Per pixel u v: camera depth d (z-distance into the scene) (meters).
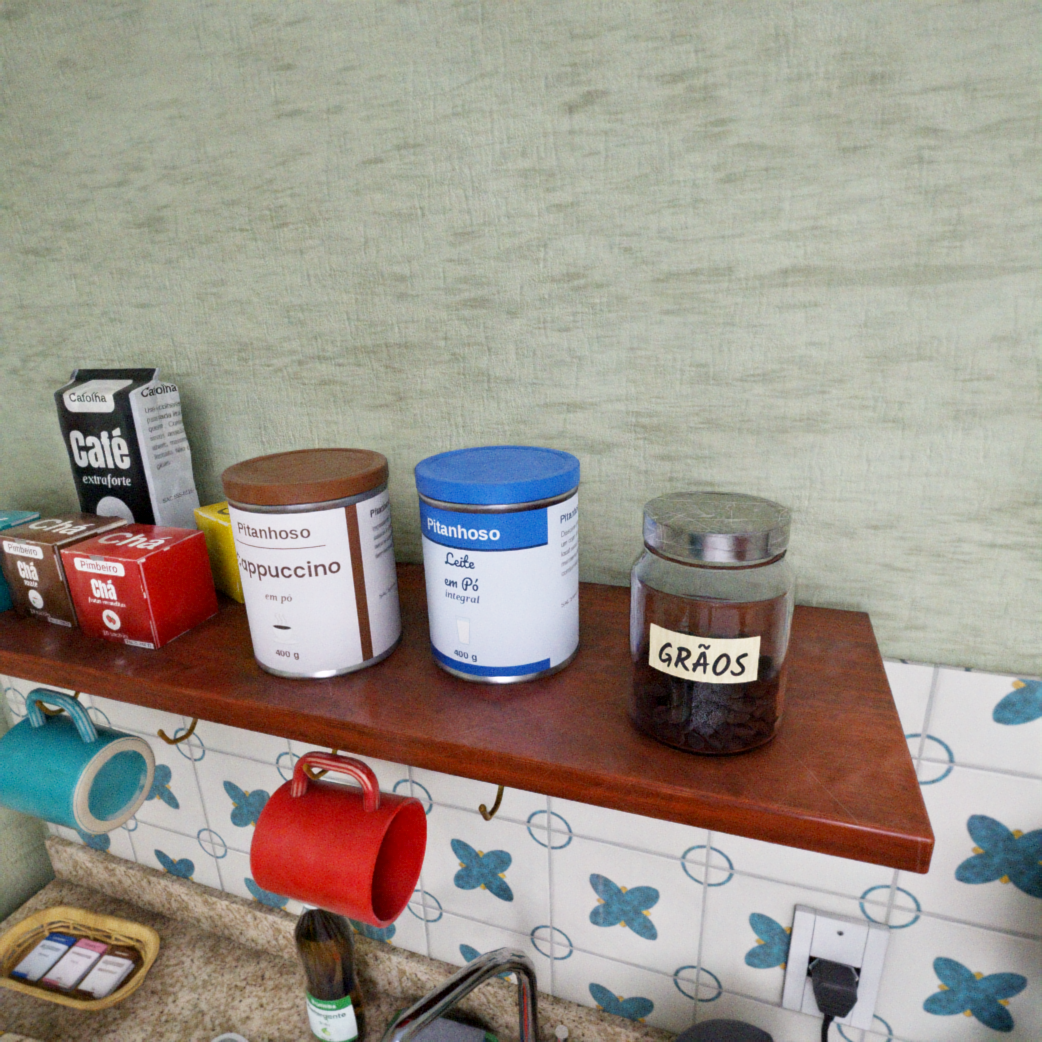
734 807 0.317
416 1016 0.532
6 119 0.622
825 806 0.310
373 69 0.499
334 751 0.454
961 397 0.441
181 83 0.553
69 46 0.577
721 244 0.459
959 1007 0.573
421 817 0.477
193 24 0.534
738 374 0.482
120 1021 0.789
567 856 0.664
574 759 0.348
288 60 0.518
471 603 0.402
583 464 0.542
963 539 0.467
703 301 0.474
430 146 0.503
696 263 0.468
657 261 0.476
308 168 0.540
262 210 0.565
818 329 0.456
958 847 0.528
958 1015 0.575
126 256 0.626
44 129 0.612
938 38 0.388
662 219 0.467
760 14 0.412
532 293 0.512
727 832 0.323
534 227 0.497
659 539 0.328
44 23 0.578
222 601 0.546
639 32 0.436
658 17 0.430
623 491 0.538
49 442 0.737
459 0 0.465
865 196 0.424
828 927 0.582
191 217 0.590
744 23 0.416
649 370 0.502
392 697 0.407
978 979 0.558
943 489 0.461
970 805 0.514
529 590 0.400
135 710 0.821
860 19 0.397
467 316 0.535
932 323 0.433
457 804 0.691
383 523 0.435
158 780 0.850
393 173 0.519
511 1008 0.746
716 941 0.637
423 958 0.782
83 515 0.551
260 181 0.557
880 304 0.439
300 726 0.397
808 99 0.418
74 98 0.591
